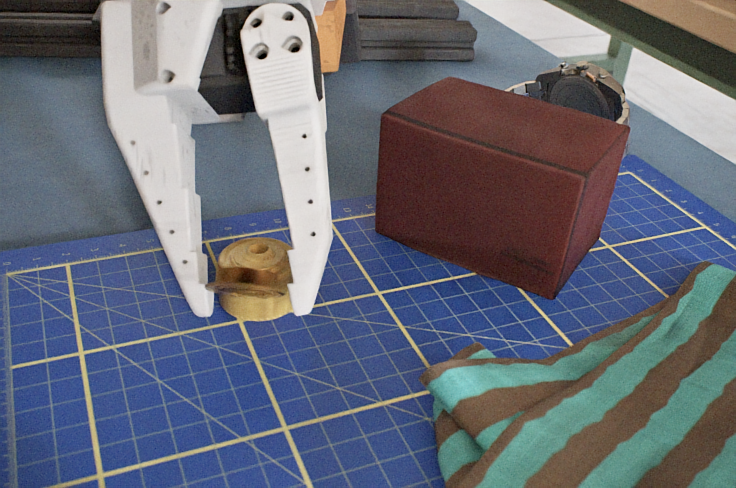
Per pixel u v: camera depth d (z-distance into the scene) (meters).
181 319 0.255
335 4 0.281
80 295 0.262
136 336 0.247
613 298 0.279
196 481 0.201
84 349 0.240
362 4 0.504
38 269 0.273
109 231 0.301
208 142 0.370
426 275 0.284
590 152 0.260
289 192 0.238
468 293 0.276
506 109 0.287
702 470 0.190
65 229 0.300
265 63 0.226
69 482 0.198
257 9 0.231
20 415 0.216
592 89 0.366
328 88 0.435
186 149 0.248
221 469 0.205
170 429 0.215
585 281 0.287
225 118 0.266
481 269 0.285
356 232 0.306
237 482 0.201
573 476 0.189
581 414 0.213
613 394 0.225
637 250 0.307
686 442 0.204
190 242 0.239
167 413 0.220
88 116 0.386
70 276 0.271
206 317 0.257
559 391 0.225
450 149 0.268
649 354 0.245
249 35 0.227
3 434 0.210
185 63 0.228
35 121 0.378
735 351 0.250
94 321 0.252
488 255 0.280
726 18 0.486
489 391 0.212
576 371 0.240
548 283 0.271
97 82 0.423
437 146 0.270
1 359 0.234
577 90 0.373
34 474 0.200
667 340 0.255
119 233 0.300
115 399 0.223
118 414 0.219
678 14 0.522
